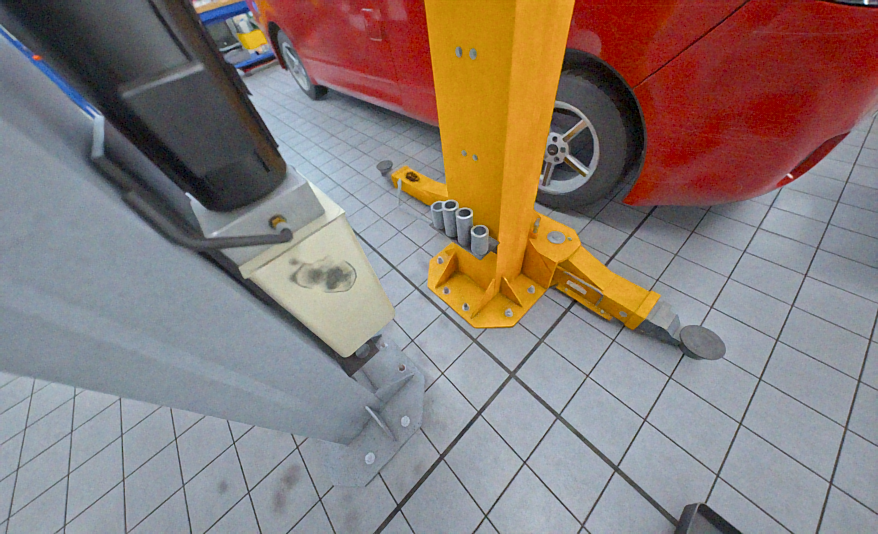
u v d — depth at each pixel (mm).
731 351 990
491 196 836
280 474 971
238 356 468
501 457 903
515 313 1194
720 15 716
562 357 1067
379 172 2105
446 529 817
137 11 254
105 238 280
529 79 605
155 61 275
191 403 443
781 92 739
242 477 984
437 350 1162
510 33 509
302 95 3543
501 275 1168
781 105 756
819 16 632
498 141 686
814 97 717
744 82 766
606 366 1023
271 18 2728
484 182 821
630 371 1000
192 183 364
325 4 1910
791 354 956
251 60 4428
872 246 1148
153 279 327
